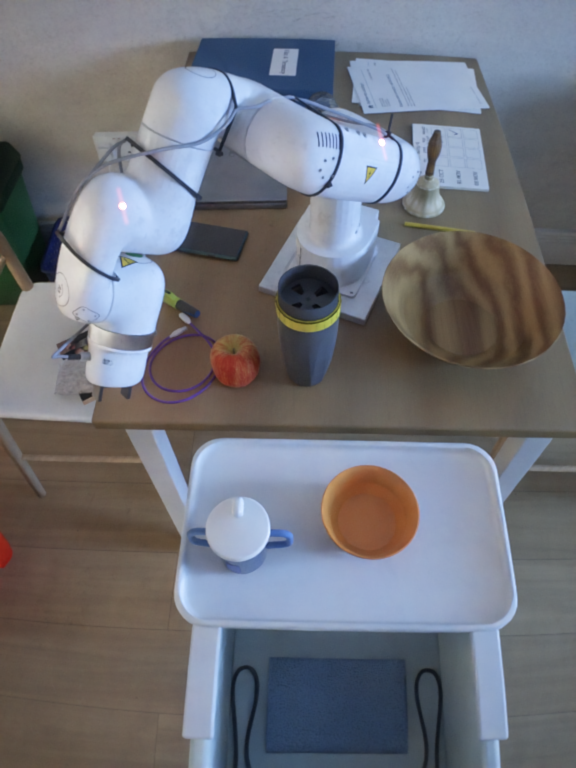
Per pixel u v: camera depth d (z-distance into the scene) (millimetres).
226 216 1109
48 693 1307
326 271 768
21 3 1340
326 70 1316
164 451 1029
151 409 875
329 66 1326
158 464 1049
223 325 964
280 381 903
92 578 1463
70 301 629
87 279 610
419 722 812
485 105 1316
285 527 764
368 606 710
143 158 587
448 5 1347
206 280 1019
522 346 894
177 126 566
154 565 1482
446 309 975
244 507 685
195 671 665
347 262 936
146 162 587
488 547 750
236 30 1424
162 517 1552
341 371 914
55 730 1261
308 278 790
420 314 960
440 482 799
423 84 1361
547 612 1416
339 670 842
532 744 1247
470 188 1147
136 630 1395
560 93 1530
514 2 1325
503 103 1573
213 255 1041
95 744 1249
